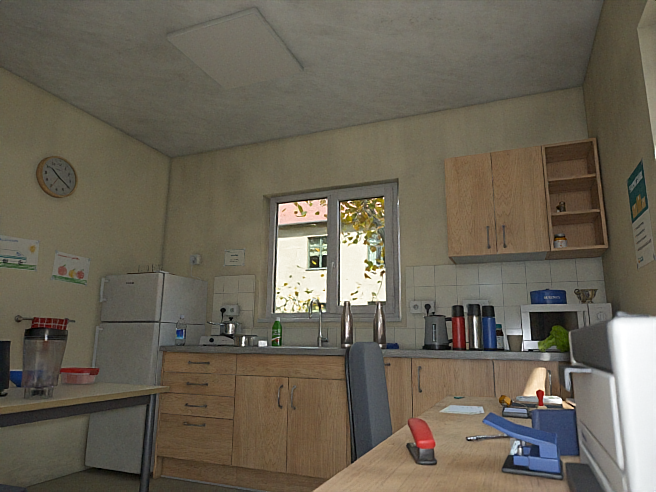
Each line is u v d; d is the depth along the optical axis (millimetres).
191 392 3217
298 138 3977
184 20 2566
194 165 4370
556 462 734
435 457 860
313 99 3385
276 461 2881
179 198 4363
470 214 2972
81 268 3489
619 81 2176
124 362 3396
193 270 4136
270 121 3732
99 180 3699
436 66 2963
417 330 3267
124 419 3296
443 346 2893
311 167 3871
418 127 3570
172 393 3276
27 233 3119
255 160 4107
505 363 2490
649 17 1784
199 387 3200
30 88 3208
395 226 3566
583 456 623
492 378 2500
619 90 2187
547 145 2872
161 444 3229
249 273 3904
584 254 2842
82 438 3403
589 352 517
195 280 3819
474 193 2988
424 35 2666
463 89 3227
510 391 2455
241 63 2897
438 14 2494
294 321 3635
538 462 745
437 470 772
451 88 3216
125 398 1836
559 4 2410
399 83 3162
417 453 825
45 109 3303
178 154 4418
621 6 2049
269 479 2944
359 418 1378
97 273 3622
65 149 3432
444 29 2613
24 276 3081
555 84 3150
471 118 3422
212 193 4222
